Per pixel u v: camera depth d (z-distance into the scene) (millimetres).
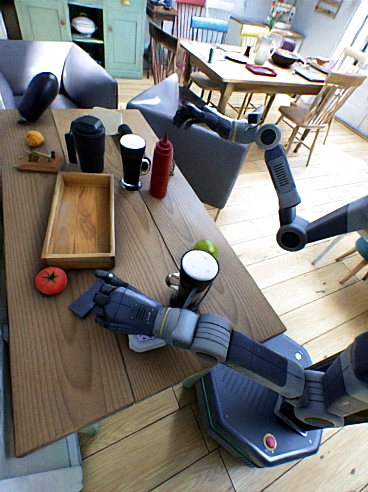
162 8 3182
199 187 1524
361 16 3421
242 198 2212
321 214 2286
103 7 2823
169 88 1635
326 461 1103
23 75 1616
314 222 746
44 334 490
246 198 2223
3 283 586
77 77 1613
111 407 436
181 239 715
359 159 3219
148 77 3584
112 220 641
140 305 456
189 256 488
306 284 1724
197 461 1020
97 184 767
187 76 2473
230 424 909
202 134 1308
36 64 1634
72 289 559
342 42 3602
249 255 1795
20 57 1586
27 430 397
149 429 1056
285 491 1012
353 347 401
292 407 877
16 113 965
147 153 961
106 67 3261
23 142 859
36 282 515
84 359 475
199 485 975
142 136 1034
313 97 4157
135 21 3034
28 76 1631
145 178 861
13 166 774
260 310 616
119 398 447
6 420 423
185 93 2312
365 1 3284
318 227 707
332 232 692
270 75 2087
